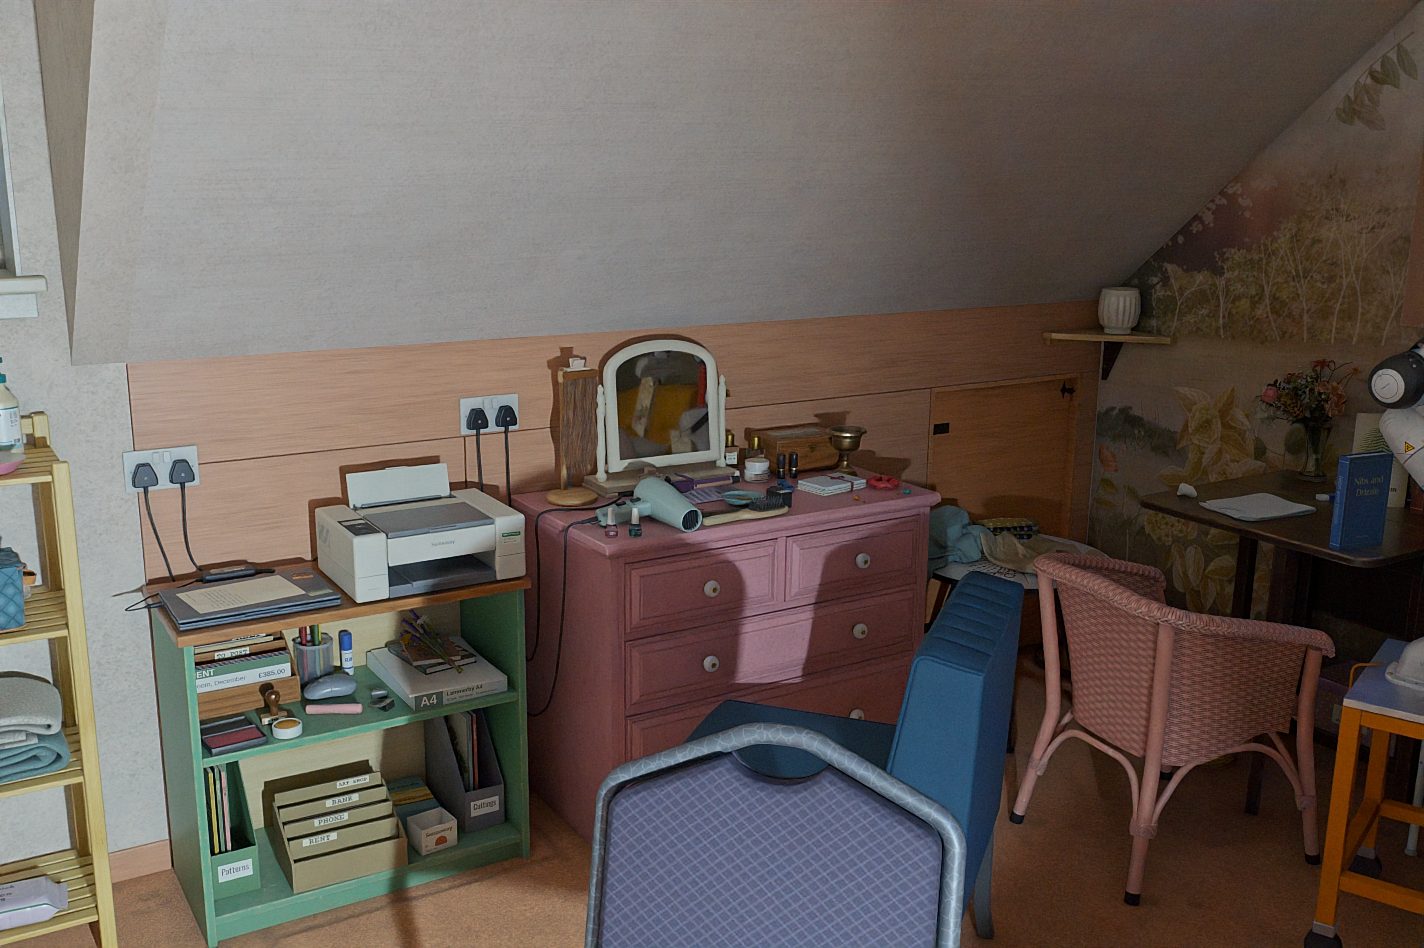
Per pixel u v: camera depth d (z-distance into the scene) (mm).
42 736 2612
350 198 2598
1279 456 3859
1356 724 2618
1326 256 3665
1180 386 4126
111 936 2692
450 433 3225
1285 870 3109
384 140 2487
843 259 3496
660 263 3200
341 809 2998
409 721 2902
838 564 3254
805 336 3728
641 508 3058
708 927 1533
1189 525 4156
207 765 2685
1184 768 2972
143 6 2039
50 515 2743
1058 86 3129
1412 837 3175
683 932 1542
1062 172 3498
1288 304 3780
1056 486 4433
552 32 2394
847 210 3287
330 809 2985
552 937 2811
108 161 2292
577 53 2464
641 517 3128
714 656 3082
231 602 2719
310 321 2908
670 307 3400
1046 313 4207
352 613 2764
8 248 2746
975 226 3591
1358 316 3605
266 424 2988
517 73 2455
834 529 3245
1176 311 4107
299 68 2259
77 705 2570
